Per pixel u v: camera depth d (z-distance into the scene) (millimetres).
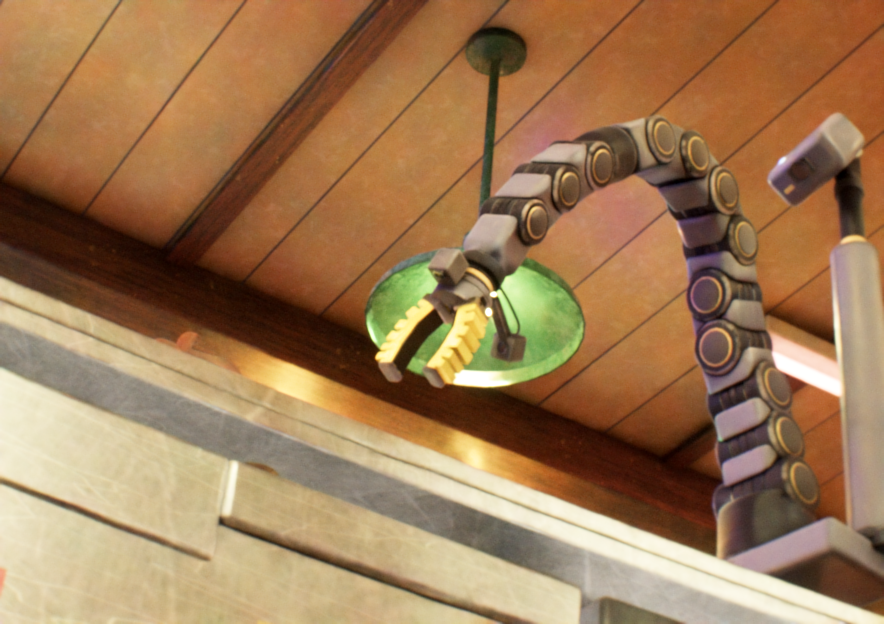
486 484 1178
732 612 1249
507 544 1196
